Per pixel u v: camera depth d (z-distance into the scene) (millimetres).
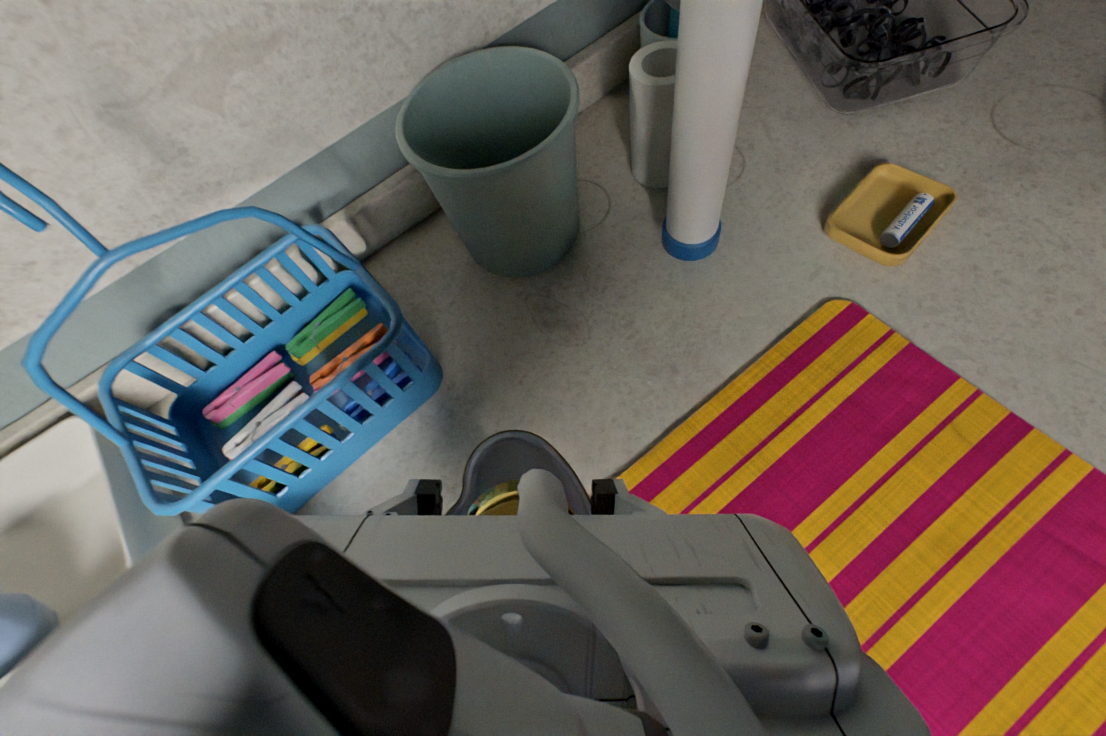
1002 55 459
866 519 313
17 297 352
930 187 403
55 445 390
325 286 434
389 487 379
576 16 465
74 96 302
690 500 336
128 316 404
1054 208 386
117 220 356
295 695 56
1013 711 264
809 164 444
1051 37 458
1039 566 288
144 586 57
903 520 309
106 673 57
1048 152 408
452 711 67
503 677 78
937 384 341
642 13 437
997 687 269
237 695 55
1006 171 407
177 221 379
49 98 296
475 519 183
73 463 410
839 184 429
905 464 323
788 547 168
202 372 408
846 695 126
